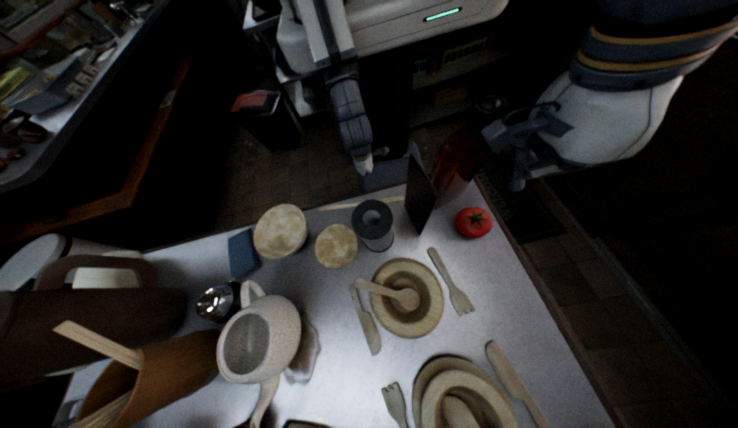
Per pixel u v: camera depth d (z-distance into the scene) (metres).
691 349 0.800
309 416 0.280
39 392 1.240
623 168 0.842
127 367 0.273
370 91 0.783
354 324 0.318
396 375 0.278
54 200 1.062
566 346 0.253
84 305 0.274
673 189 0.718
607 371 0.832
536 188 1.218
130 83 1.315
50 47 2.419
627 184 0.843
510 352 0.262
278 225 0.407
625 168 0.836
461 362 0.259
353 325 0.317
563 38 0.914
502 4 0.408
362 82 0.748
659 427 0.743
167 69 1.624
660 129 0.712
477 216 0.306
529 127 0.157
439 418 0.236
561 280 0.997
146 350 0.254
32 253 0.927
